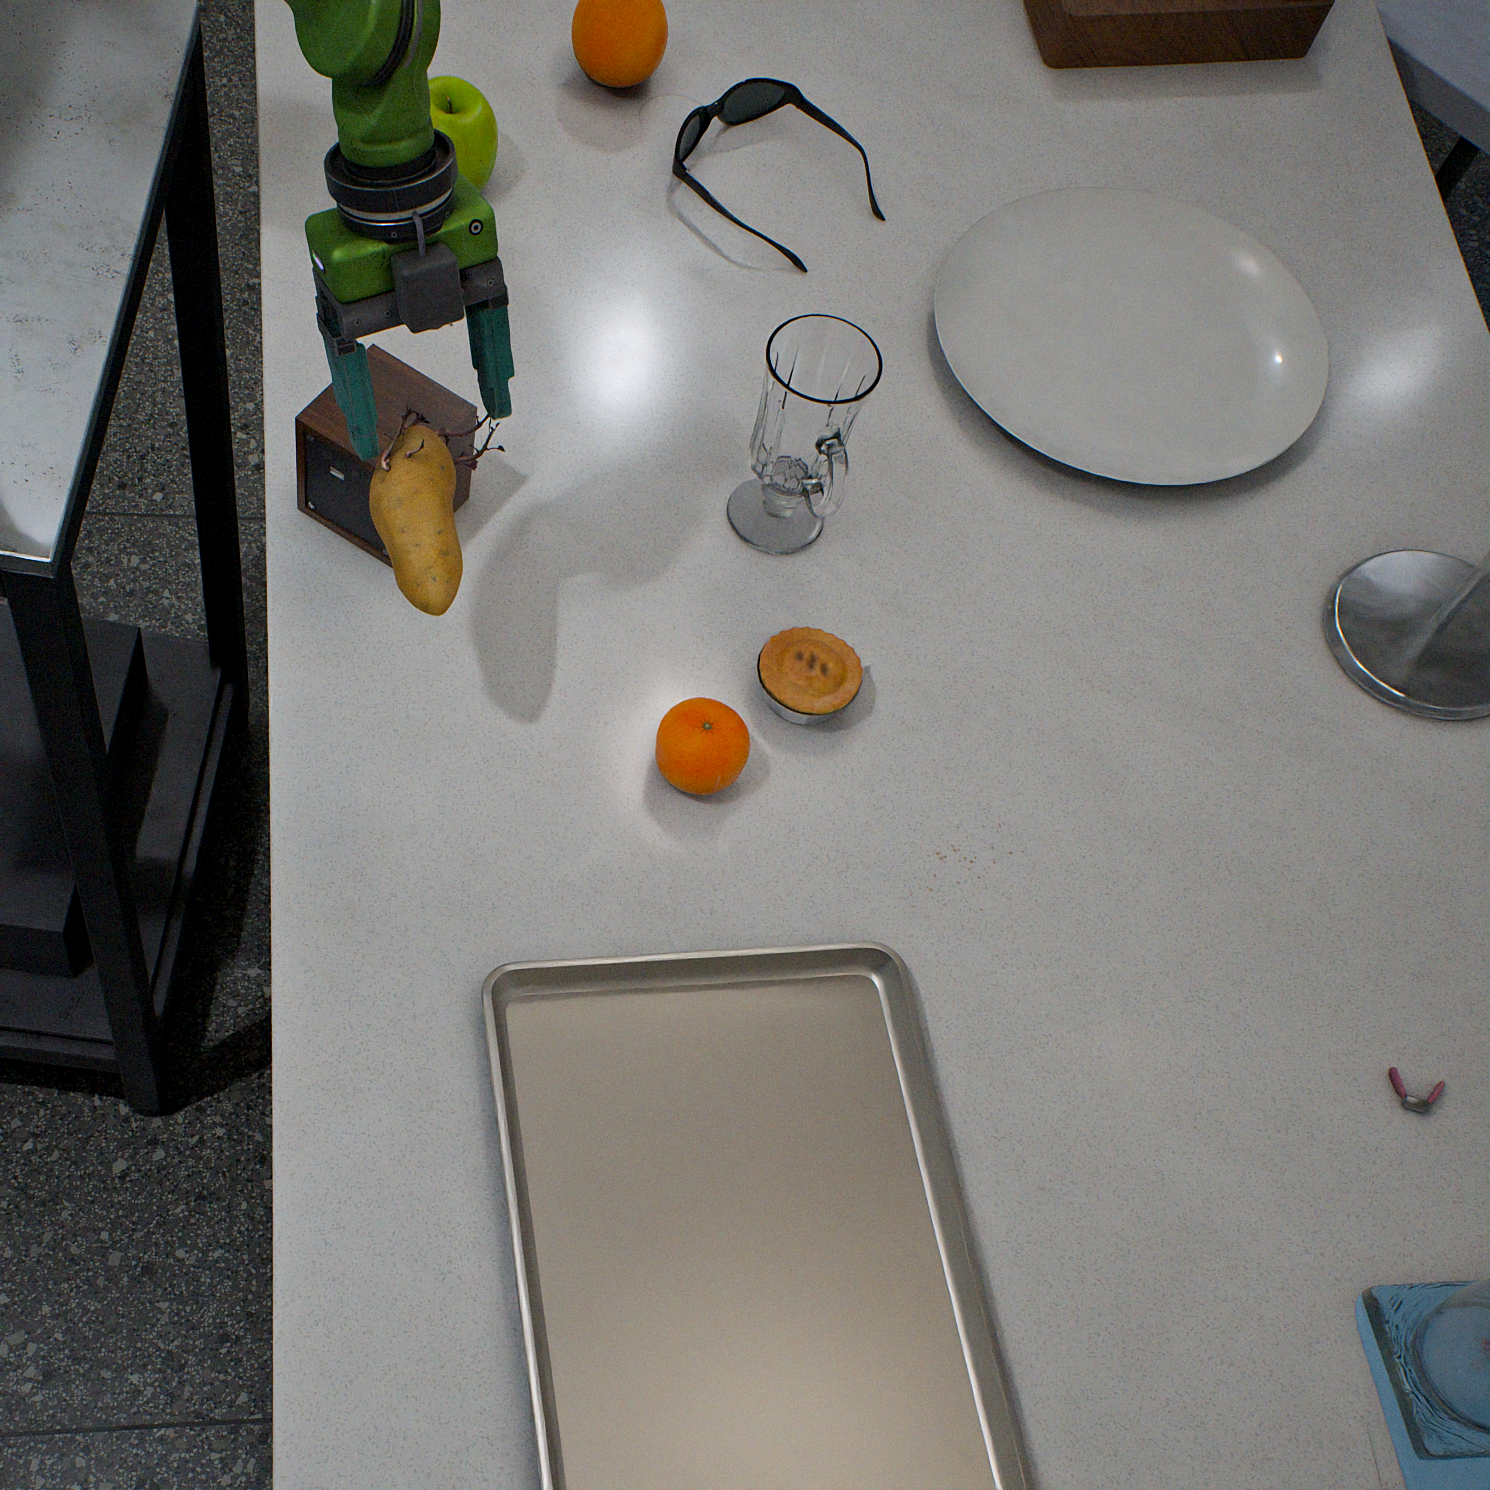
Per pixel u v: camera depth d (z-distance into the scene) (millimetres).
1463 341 1507
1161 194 1551
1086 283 1487
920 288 1476
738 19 1593
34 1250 1980
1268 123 1601
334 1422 1021
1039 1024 1186
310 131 1478
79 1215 2003
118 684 2018
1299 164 1582
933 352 1446
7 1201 2002
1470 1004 1227
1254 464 1394
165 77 1460
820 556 1343
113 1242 1993
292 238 1425
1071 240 1501
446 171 993
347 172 999
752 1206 1105
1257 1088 1181
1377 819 1288
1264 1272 1124
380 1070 1120
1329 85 1629
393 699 1245
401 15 934
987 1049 1173
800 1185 1114
